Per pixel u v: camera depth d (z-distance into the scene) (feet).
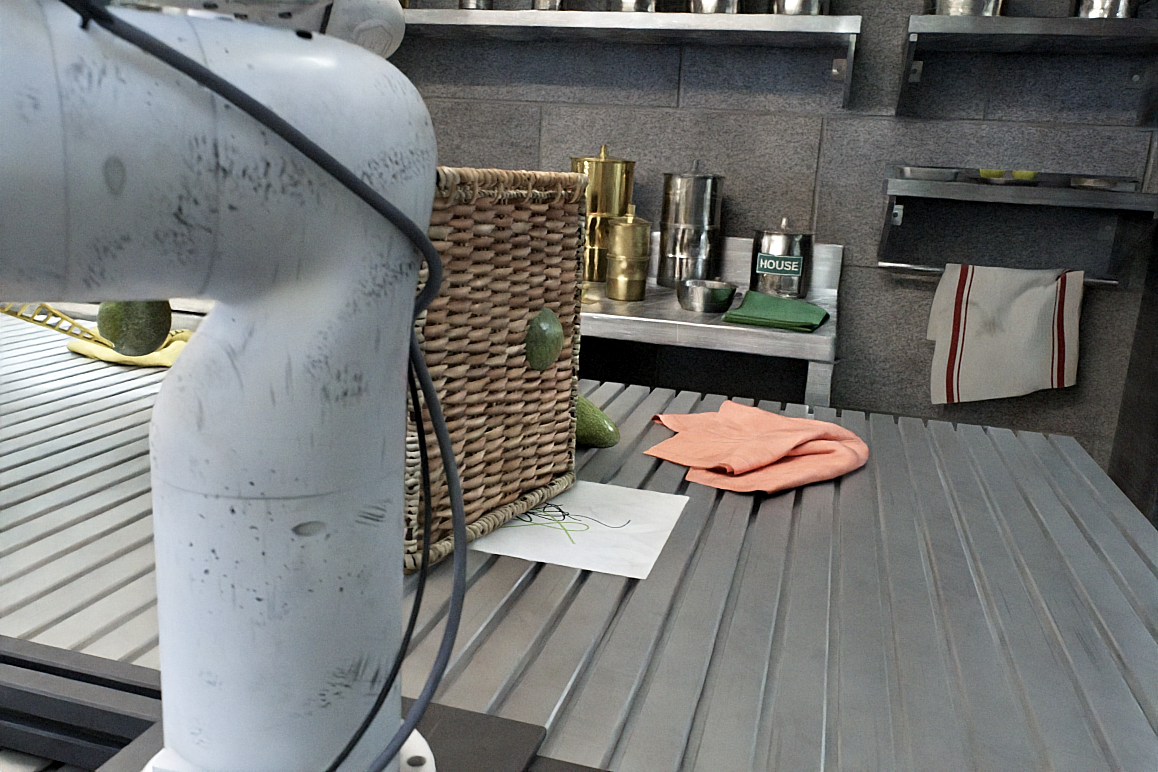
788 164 6.402
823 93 6.249
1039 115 5.935
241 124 0.945
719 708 1.880
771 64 6.298
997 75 5.951
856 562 2.645
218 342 1.093
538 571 2.557
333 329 1.048
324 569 1.105
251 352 1.049
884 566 2.727
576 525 2.794
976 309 6.030
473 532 2.564
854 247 6.396
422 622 2.158
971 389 6.134
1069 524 3.052
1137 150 5.830
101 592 2.218
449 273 2.327
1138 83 5.734
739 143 6.459
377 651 1.195
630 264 5.373
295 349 1.040
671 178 6.056
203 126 0.926
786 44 6.105
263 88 0.965
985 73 5.967
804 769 1.702
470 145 6.976
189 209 0.937
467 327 2.429
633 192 6.724
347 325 1.054
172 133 0.909
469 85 6.882
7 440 3.302
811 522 2.934
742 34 5.787
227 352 1.068
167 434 1.076
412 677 1.927
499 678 1.943
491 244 2.478
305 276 1.042
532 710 1.836
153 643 2.026
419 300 1.233
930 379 6.445
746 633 2.196
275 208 0.983
